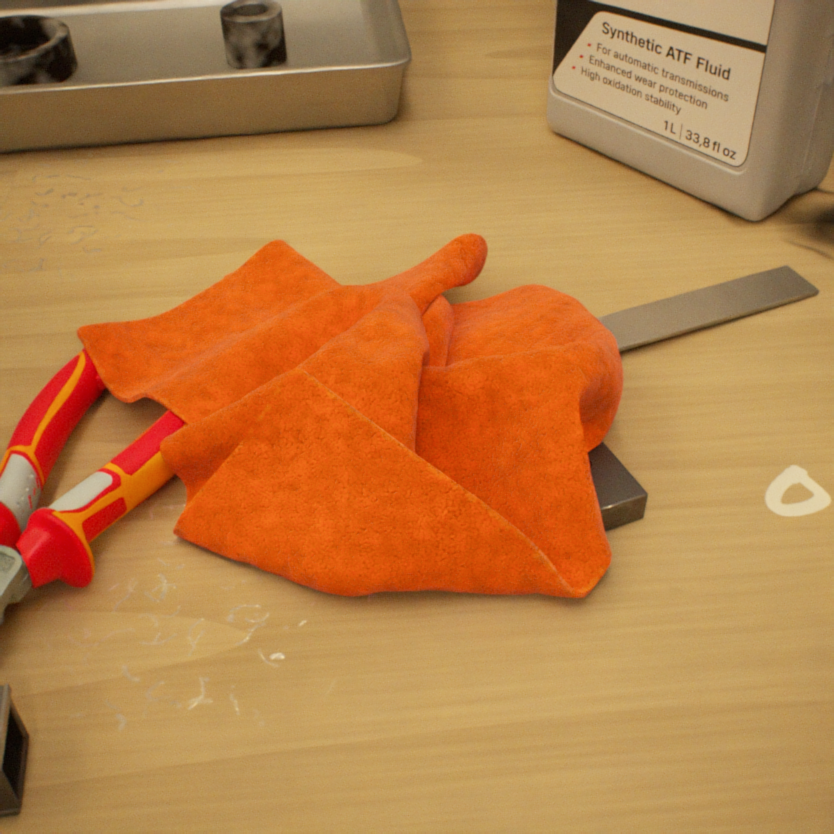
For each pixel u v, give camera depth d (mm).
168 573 362
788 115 472
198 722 319
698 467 393
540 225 515
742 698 321
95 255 506
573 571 345
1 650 341
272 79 558
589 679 327
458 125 593
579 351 363
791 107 470
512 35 680
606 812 295
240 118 578
